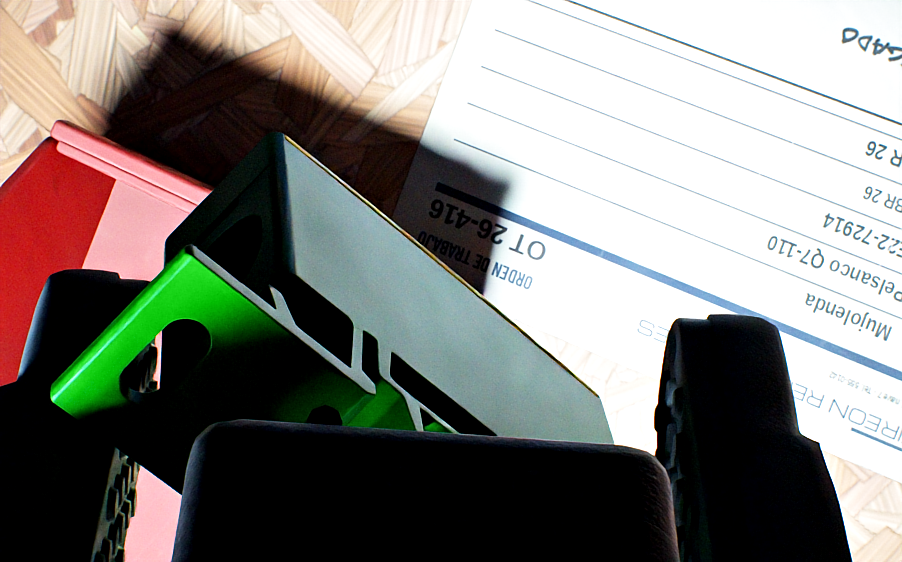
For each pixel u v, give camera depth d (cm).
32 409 19.0
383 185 51.0
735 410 19.8
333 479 13.6
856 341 47.3
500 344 22.7
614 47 49.1
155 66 52.9
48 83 53.9
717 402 20.0
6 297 50.1
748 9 48.1
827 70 47.5
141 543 52.3
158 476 18.9
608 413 49.2
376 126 51.1
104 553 18.2
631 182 49.0
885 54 47.1
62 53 53.8
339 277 20.3
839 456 47.4
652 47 48.8
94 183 51.7
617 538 13.3
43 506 17.9
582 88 49.3
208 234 21.9
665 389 21.4
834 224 47.5
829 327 47.5
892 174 47.1
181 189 48.2
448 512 13.4
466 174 50.2
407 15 50.8
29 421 18.9
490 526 13.3
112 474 18.7
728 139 48.3
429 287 22.2
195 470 13.7
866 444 47.2
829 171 47.5
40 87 54.0
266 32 52.0
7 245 49.1
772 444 19.4
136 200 52.4
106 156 48.8
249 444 13.8
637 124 48.9
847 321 47.4
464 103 50.3
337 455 13.8
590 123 49.3
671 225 48.7
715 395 20.1
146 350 21.0
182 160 52.7
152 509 52.3
